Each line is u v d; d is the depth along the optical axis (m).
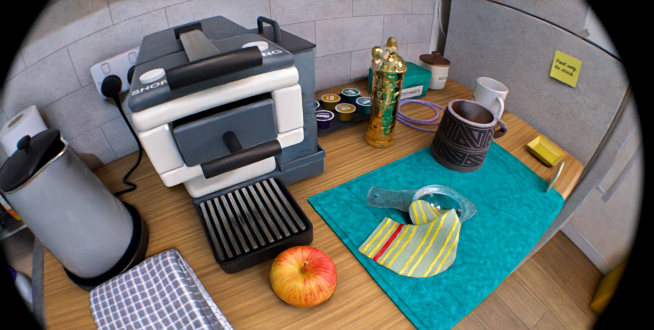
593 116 0.426
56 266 0.317
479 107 0.453
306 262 0.284
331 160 0.505
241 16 0.478
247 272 0.346
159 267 0.272
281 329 0.287
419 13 0.675
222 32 0.277
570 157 0.501
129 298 0.241
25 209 0.191
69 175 0.237
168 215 0.416
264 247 0.362
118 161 0.522
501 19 0.542
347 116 0.578
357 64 0.704
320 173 0.481
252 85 0.204
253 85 0.205
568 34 0.395
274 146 0.196
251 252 0.356
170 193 0.452
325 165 0.496
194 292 0.262
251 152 0.191
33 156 0.200
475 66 0.699
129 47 0.400
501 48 0.592
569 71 0.441
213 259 0.359
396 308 0.303
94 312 0.217
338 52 0.651
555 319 0.888
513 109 0.648
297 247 0.303
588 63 0.383
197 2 0.413
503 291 1.083
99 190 0.296
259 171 0.405
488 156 0.500
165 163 0.210
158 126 0.189
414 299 0.306
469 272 0.325
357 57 0.689
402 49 0.742
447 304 0.294
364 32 0.643
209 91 0.192
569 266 1.099
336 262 0.357
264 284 0.333
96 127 0.456
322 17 0.563
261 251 0.325
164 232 0.390
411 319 0.286
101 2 0.309
